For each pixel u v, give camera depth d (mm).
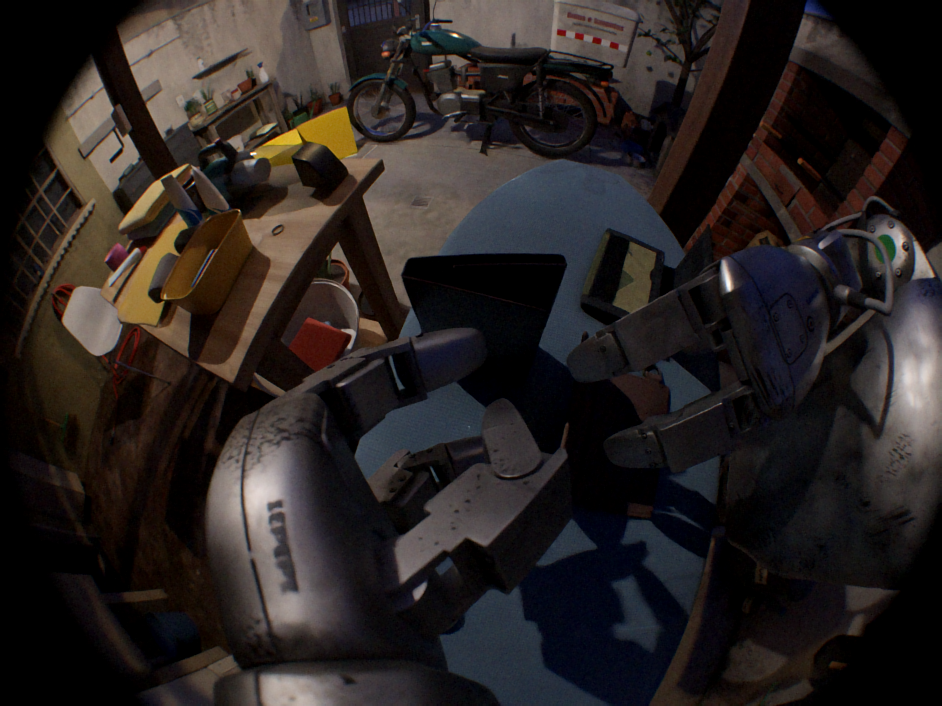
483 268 158
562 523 77
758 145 704
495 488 70
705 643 596
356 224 524
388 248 1436
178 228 426
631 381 240
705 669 509
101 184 566
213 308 307
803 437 129
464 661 145
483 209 336
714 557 803
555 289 176
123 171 734
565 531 194
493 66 1225
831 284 75
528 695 126
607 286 271
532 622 161
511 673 139
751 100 181
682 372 250
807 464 115
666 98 1890
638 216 346
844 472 73
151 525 722
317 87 2437
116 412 958
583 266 299
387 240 1461
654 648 137
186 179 401
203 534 788
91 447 786
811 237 88
